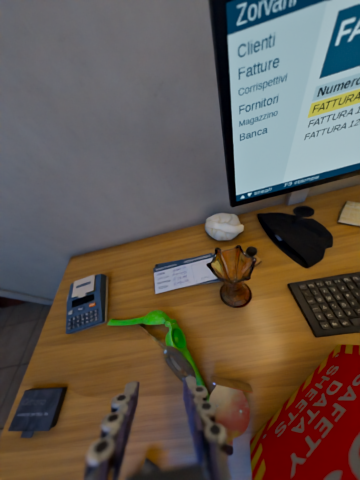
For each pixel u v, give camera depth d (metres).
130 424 0.135
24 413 0.370
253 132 0.261
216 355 0.371
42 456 0.331
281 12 0.168
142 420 0.331
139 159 0.404
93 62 0.265
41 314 1.393
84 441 0.331
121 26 0.241
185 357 0.325
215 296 0.455
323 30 0.182
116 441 0.110
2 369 1.172
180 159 0.419
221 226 0.509
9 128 0.318
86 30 0.239
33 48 0.245
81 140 0.352
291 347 0.350
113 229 0.599
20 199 0.445
